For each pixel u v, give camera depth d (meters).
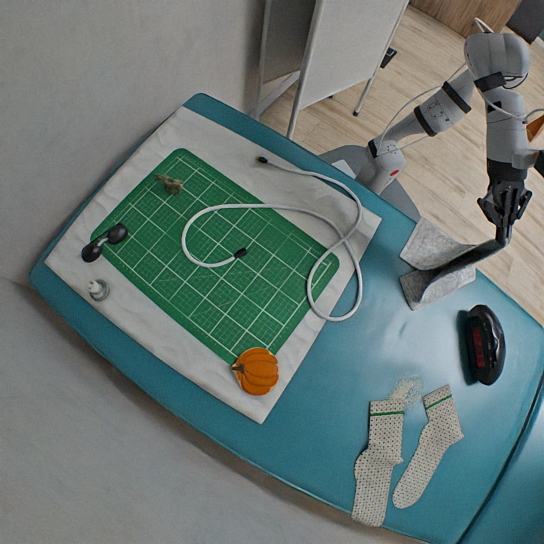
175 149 0.717
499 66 0.344
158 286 0.615
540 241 1.540
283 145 0.751
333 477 0.534
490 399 0.603
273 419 0.563
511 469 0.544
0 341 0.392
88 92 0.614
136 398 0.691
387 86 1.761
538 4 1.973
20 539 0.122
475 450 0.562
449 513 0.510
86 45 0.516
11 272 0.696
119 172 0.687
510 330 0.659
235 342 0.597
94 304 0.593
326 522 0.578
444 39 2.092
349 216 0.703
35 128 0.540
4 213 0.583
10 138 0.493
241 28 0.943
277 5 0.906
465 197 1.557
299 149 0.756
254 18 0.957
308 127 1.582
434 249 0.691
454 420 0.580
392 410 0.579
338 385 0.595
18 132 0.504
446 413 0.584
